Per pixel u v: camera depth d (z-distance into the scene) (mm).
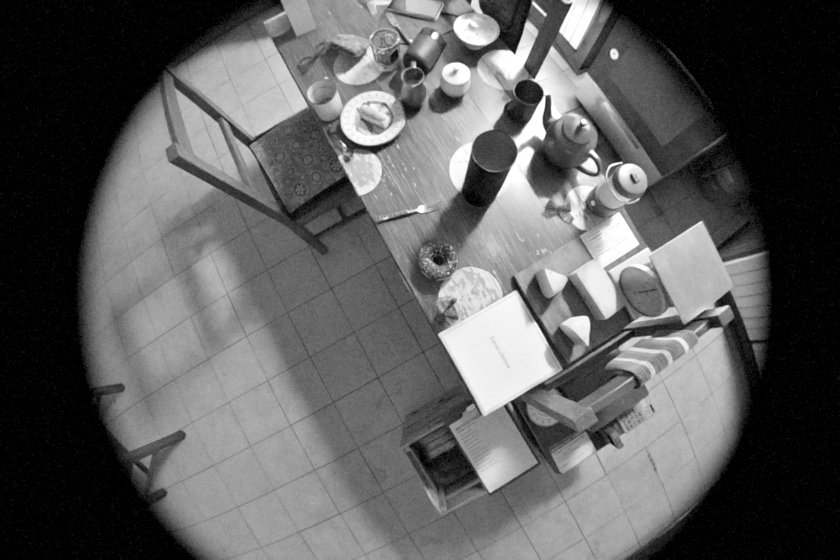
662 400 1477
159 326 1548
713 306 1520
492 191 725
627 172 671
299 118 1096
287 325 1540
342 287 1556
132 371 1524
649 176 1433
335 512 1444
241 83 1690
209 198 1616
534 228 816
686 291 593
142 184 1636
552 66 1673
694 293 592
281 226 1592
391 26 889
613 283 788
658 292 644
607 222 815
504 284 802
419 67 812
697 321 601
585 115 1638
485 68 868
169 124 629
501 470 1073
